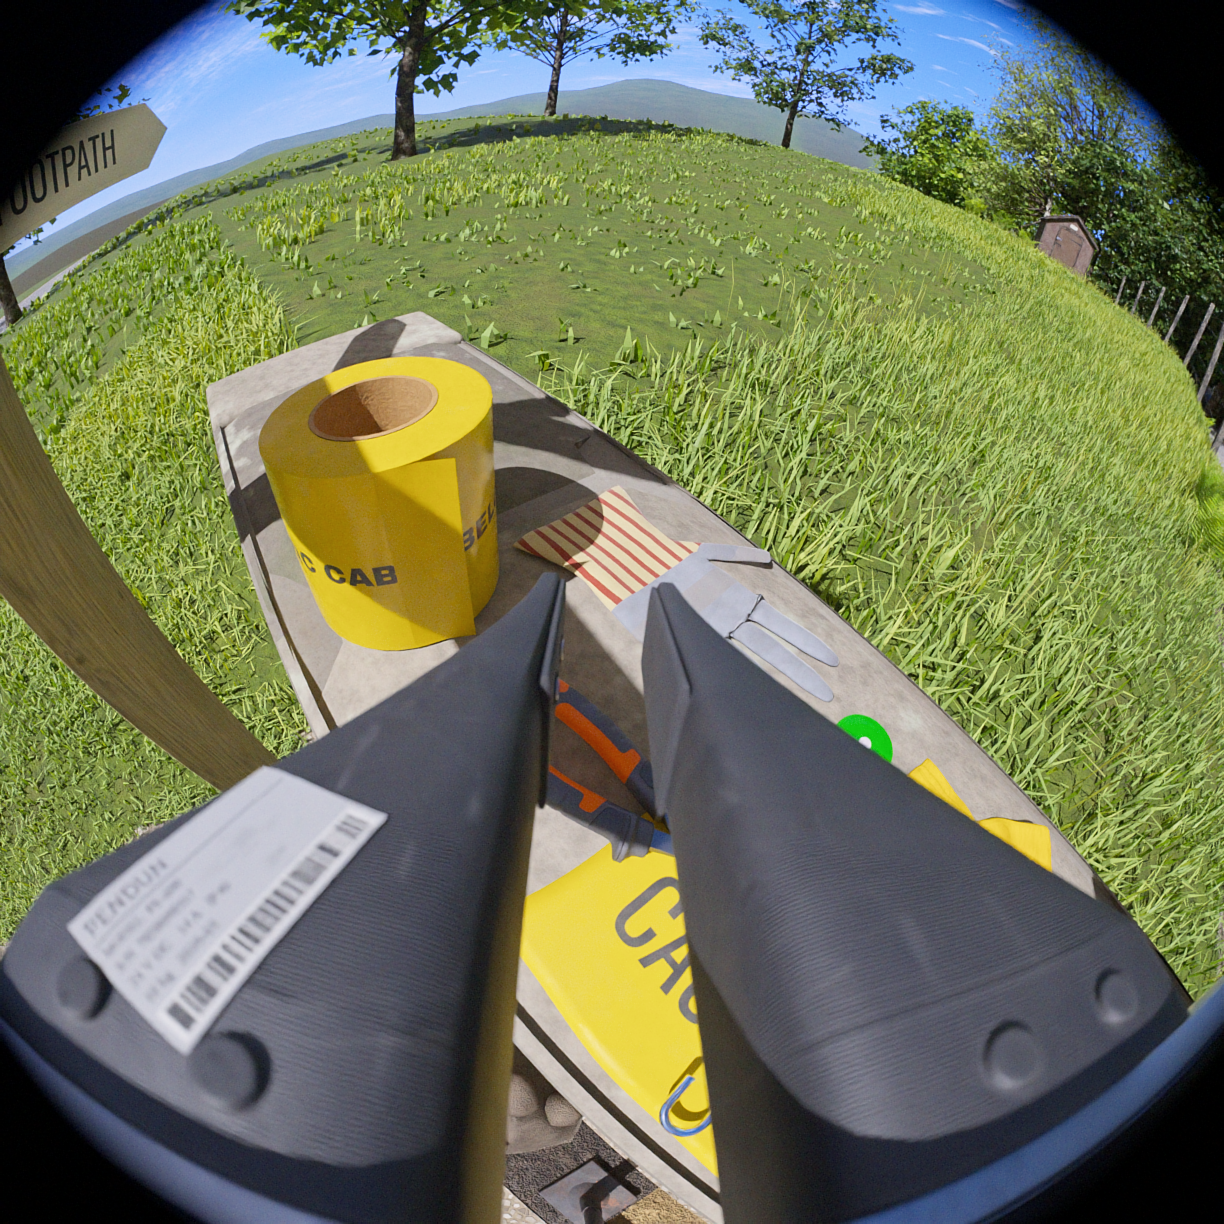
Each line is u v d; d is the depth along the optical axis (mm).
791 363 1617
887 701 378
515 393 606
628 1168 699
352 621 330
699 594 415
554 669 69
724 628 395
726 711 55
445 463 258
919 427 1510
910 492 1227
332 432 306
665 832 299
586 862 282
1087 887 285
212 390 584
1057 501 1456
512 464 504
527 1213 594
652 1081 205
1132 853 655
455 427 274
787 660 378
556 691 74
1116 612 1122
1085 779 714
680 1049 218
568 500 497
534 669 62
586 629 388
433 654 359
